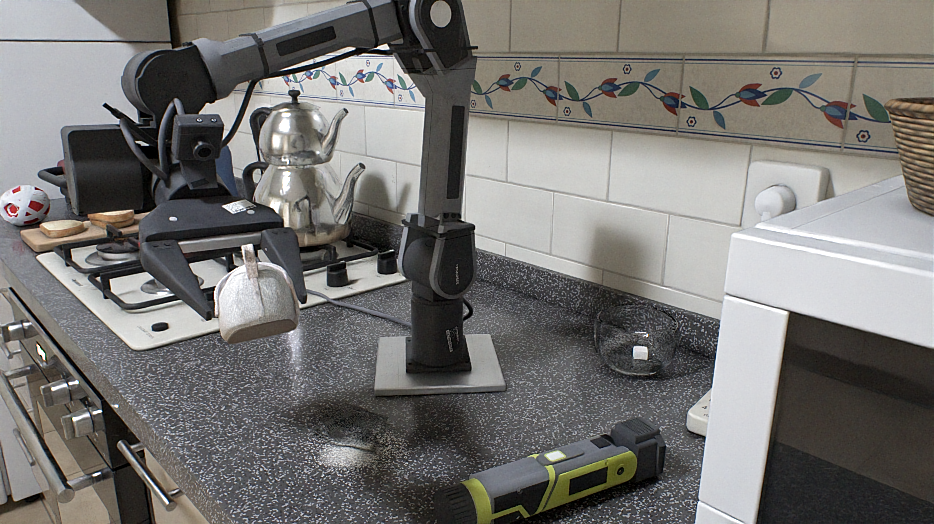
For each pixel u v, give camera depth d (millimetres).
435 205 785
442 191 780
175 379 828
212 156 557
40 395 1252
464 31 725
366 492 617
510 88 1084
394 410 760
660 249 938
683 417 748
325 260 1273
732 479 482
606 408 766
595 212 1008
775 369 442
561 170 1040
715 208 866
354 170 1190
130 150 579
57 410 1141
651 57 891
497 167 1140
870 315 393
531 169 1085
